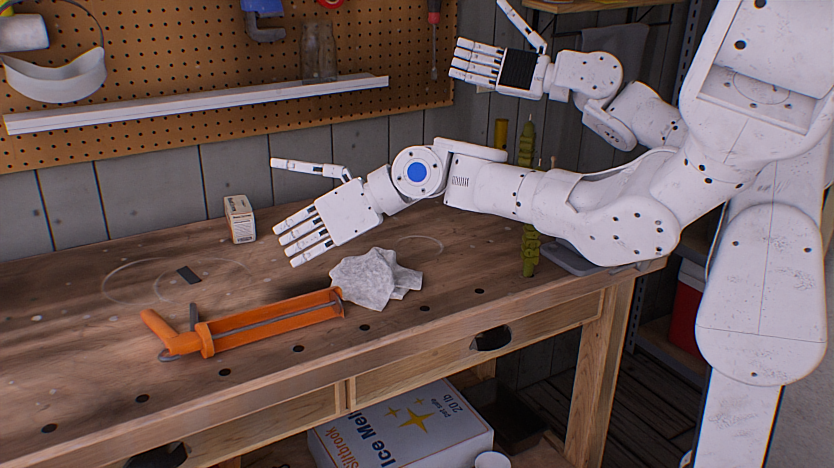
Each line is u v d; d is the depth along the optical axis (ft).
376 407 5.914
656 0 6.018
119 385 3.419
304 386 3.611
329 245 3.604
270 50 4.760
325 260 4.587
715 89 2.270
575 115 6.687
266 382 3.476
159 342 3.738
